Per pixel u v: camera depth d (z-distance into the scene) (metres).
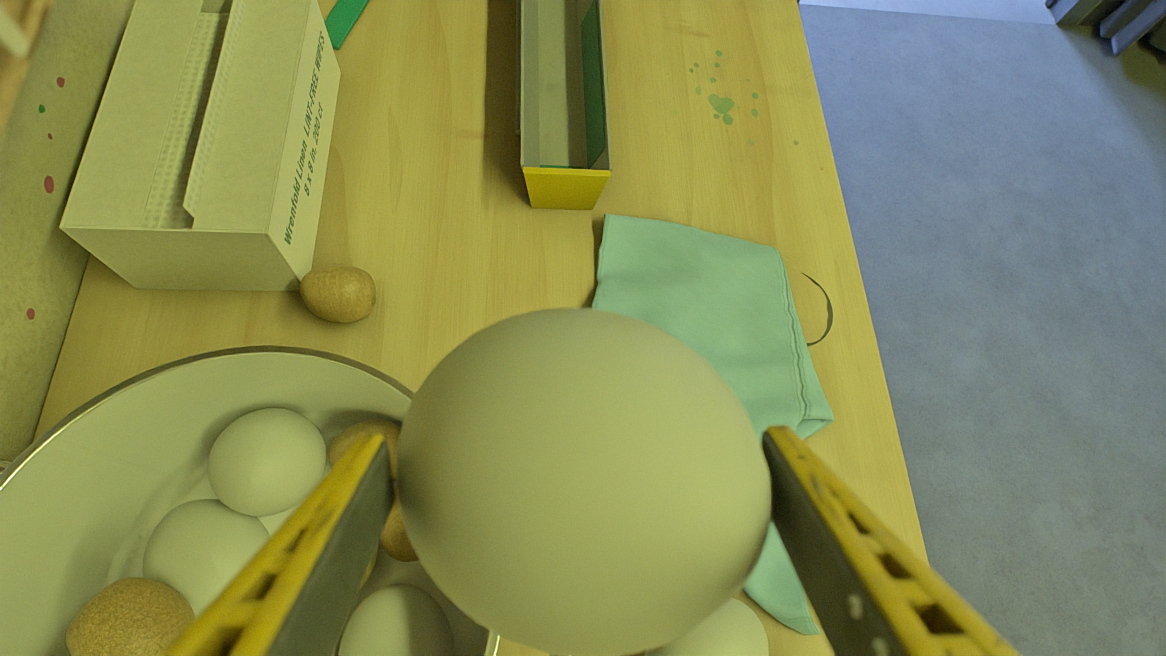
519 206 0.517
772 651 0.408
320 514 0.088
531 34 0.556
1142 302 1.696
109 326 0.437
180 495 0.395
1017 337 1.601
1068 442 1.502
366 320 0.462
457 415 0.099
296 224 0.439
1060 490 1.450
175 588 0.325
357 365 0.317
